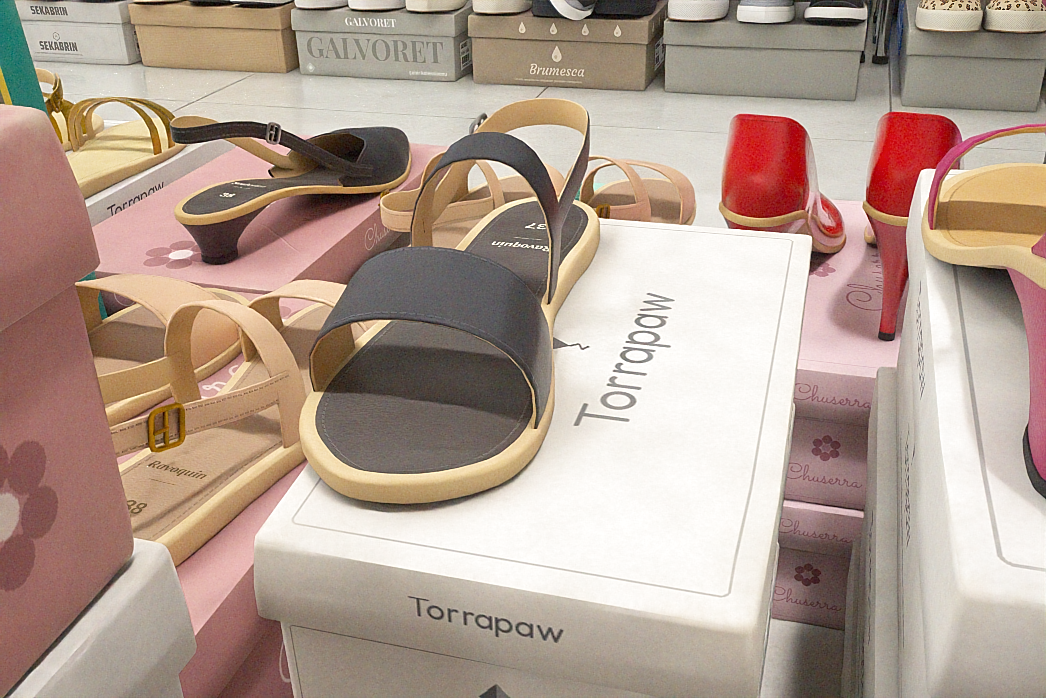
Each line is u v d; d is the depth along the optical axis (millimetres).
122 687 239
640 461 344
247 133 655
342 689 339
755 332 423
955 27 1613
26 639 211
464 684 322
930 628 255
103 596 235
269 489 454
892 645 363
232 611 400
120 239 719
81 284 524
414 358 394
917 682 295
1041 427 258
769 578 309
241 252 693
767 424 362
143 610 243
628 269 482
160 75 2072
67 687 220
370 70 2002
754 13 1721
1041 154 1501
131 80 2041
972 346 328
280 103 1862
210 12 2039
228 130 643
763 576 296
